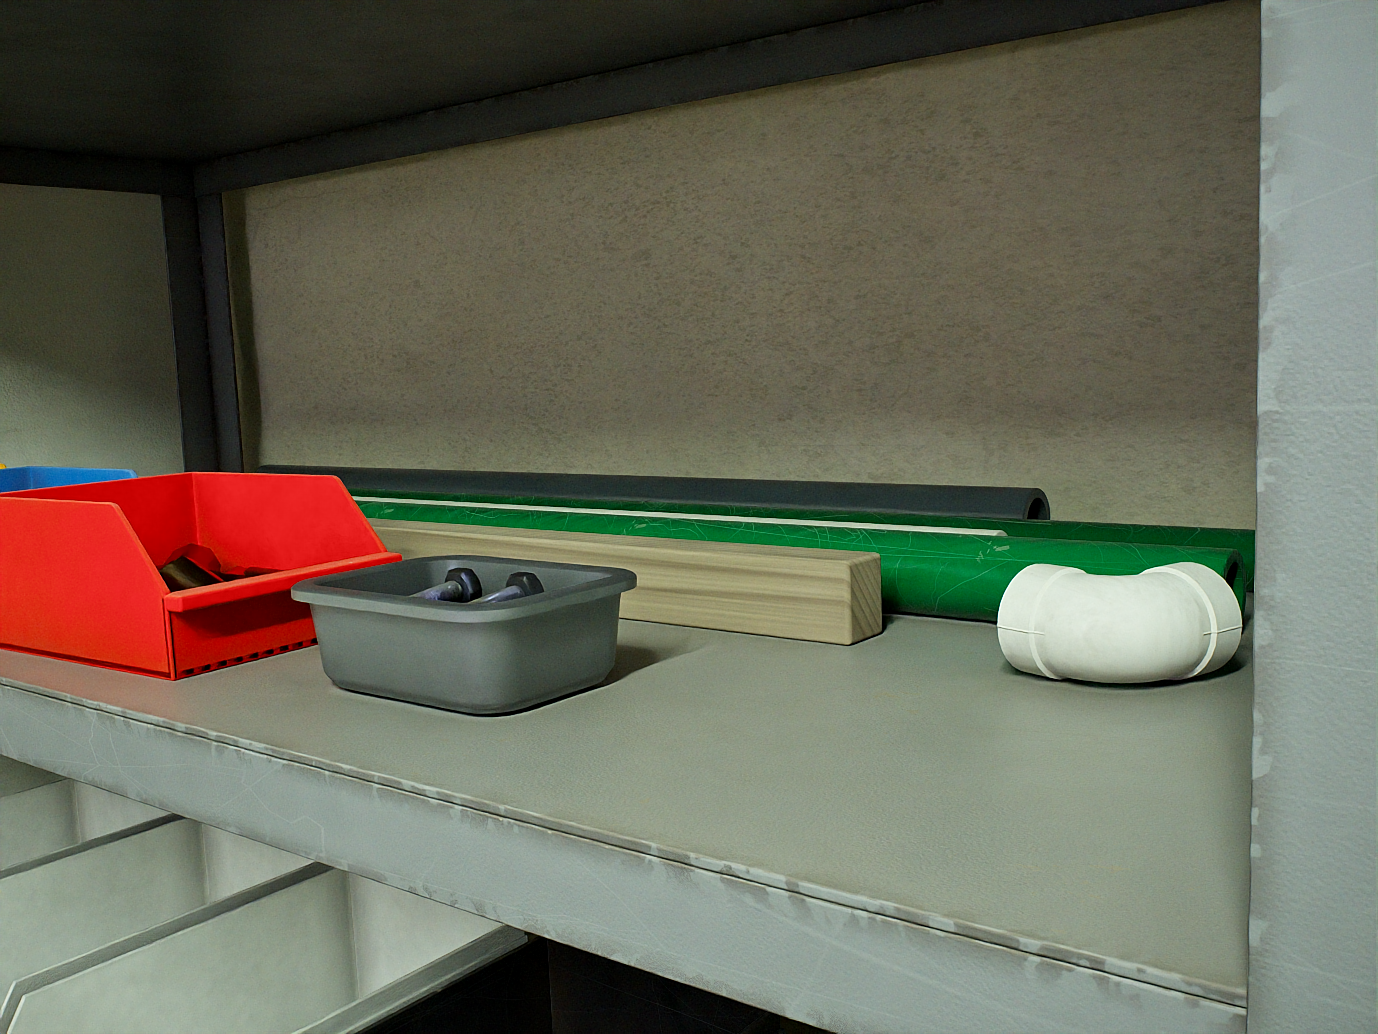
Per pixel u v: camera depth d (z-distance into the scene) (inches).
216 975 28.46
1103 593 14.79
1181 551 17.17
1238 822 10.83
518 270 35.81
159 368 44.12
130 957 26.81
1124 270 25.73
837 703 15.03
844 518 24.62
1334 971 7.53
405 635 15.29
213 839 35.02
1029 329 27.08
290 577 18.55
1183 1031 8.30
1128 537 21.26
